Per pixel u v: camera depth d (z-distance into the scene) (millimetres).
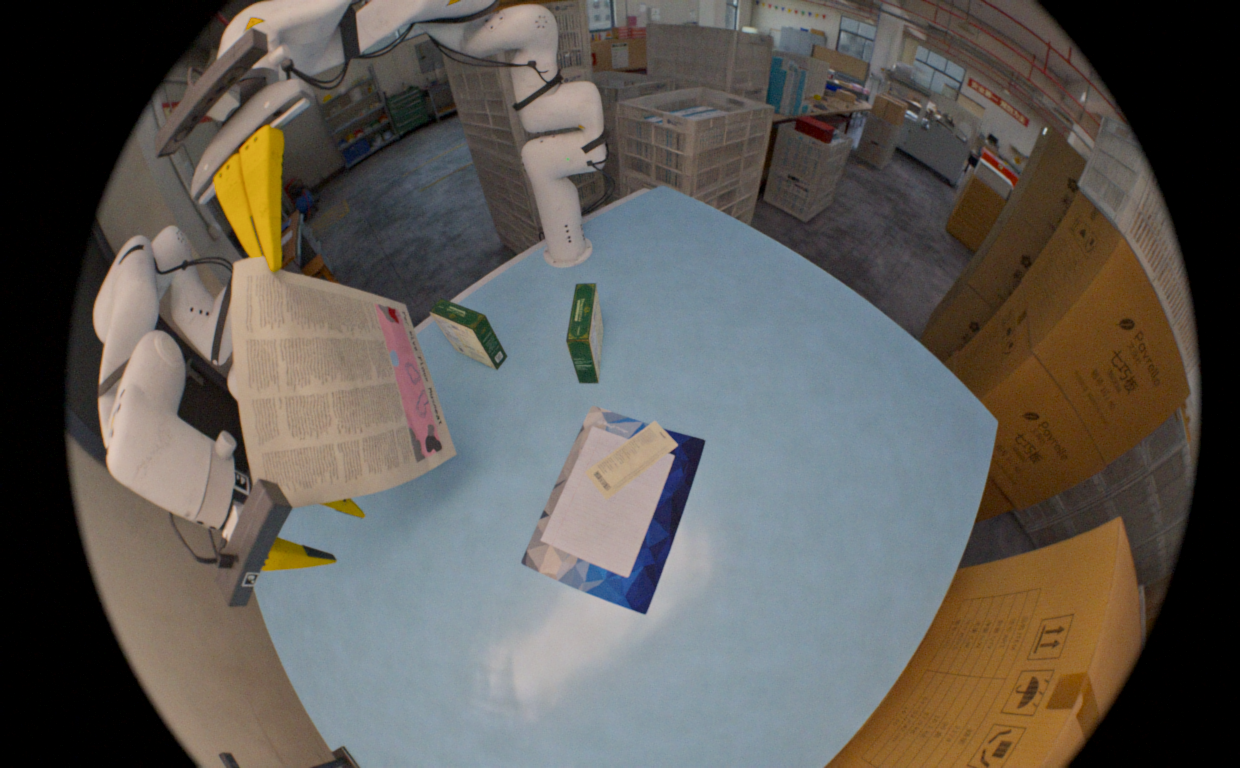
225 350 293
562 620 450
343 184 3808
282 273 168
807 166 1971
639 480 552
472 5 218
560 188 631
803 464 553
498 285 784
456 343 652
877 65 3656
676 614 451
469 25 290
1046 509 919
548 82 422
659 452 572
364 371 268
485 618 448
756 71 1259
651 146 1167
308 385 206
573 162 578
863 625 410
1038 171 520
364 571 470
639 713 376
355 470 260
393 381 316
